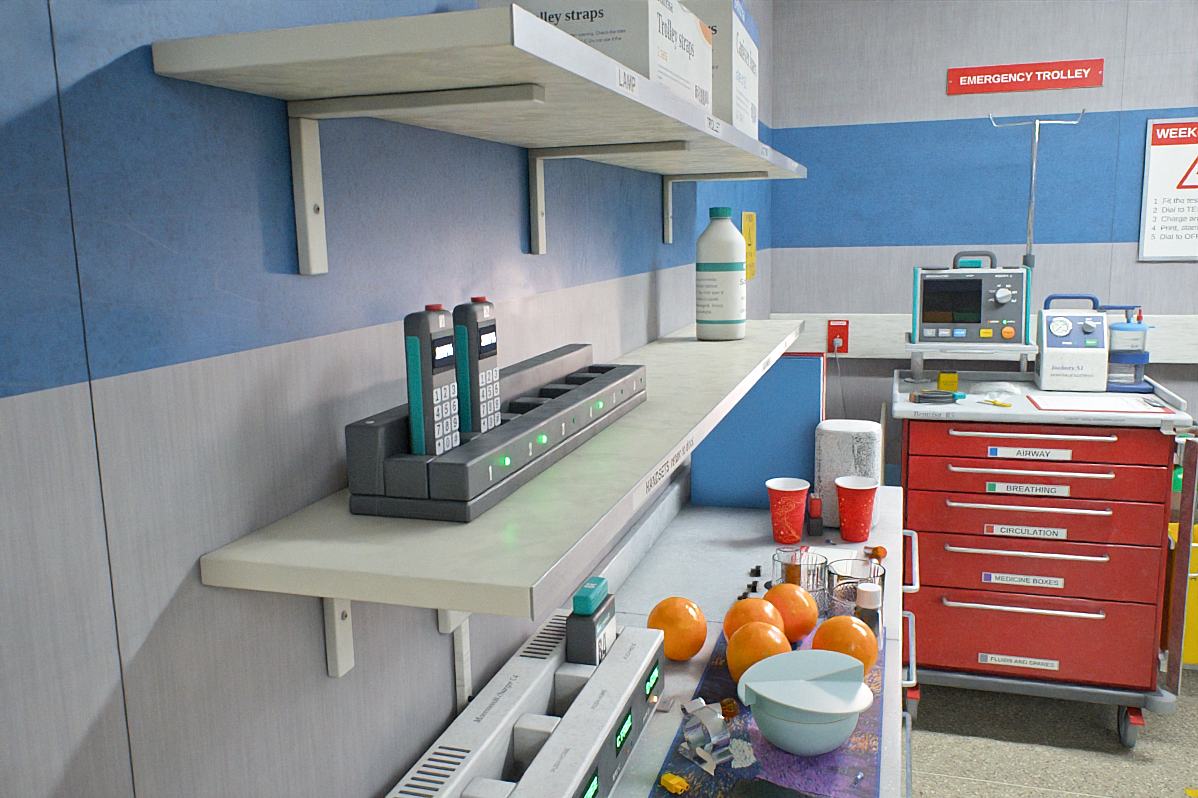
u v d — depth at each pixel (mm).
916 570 1823
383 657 900
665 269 1929
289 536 693
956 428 2697
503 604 590
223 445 678
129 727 602
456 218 1021
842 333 3382
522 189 1195
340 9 802
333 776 825
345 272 821
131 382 595
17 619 522
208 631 669
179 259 632
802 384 1959
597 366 1196
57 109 538
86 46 555
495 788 881
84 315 559
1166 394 2709
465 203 1041
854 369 3444
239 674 702
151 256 608
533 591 583
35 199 526
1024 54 3123
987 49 3153
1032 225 3056
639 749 1104
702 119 1024
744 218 2834
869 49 3258
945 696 3089
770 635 1201
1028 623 2725
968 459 2701
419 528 705
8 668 518
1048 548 2677
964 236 3265
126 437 593
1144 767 2665
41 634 537
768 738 1067
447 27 540
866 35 3254
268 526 719
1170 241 3083
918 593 2803
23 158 518
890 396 3423
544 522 713
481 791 877
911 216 3305
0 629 513
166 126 617
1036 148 3017
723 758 1043
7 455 514
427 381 734
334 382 809
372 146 856
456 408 777
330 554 652
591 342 1480
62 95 541
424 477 717
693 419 1082
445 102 694
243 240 692
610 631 1184
